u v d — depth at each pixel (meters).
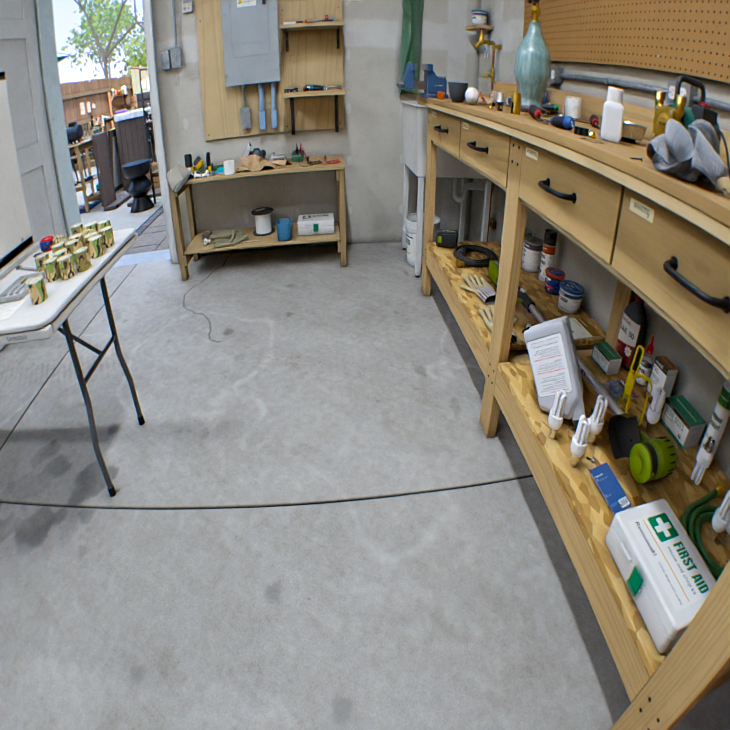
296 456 1.473
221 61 2.499
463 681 0.878
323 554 1.168
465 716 0.815
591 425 1.041
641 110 1.171
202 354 1.994
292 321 2.227
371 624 1.004
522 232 1.198
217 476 1.394
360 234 3.136
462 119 1.563
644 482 0.893
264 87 2.609
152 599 1.028
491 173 1.330
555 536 1.172
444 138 1.826
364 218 3.087
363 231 3.129
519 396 1.241
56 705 0.758
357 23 2.504
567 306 1.650
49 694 0.773
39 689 0.775
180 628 0.973
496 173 1.289
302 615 1.023
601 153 0.679
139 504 1.282
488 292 1.724
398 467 1.427
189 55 2.465
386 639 0.972
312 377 1.837
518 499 1.295
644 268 0.645
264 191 2.929
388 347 2.016
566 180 0.884
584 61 1.453
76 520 1.206
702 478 0.923
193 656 0.919
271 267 2.820
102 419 1.612
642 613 0.671
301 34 2.488
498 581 1.078
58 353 2.033
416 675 0.898
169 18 2.338
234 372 1.873
